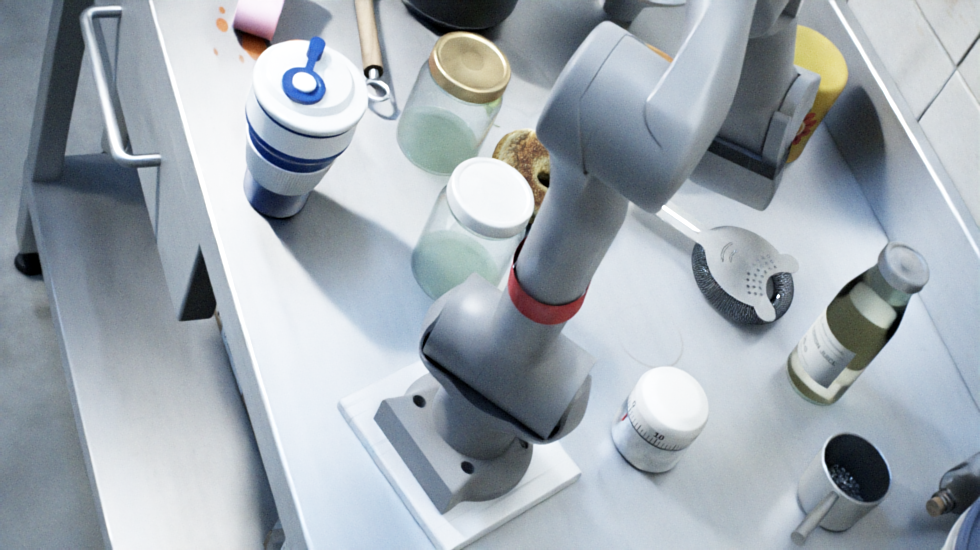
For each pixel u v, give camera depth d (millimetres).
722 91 739
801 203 1464
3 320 2097
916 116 1459
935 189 1415
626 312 1306
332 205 1263
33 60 2385
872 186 1492
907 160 1445
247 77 1313
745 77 1023
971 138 1396
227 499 1831
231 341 1188
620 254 1342
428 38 1419
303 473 1108
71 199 2005
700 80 734
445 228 1291
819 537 1236
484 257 1287
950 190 1409
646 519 1188
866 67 1485
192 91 1283
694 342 1312
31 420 2025
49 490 1975
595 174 758
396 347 1202
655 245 1364
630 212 1377
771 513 1233
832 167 1512
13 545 1913
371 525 1102
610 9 1523
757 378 1313
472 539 1114
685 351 1303
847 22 1508
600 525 1170
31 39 2408
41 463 1994
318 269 1220
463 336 1053
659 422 1173
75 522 1962
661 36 1538
